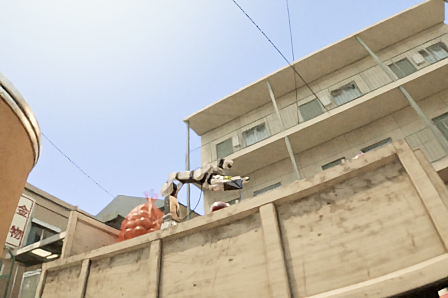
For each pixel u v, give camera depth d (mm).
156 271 710
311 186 614
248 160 9623
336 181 594
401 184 506
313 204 598
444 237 390
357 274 456
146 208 1554
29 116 428
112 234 1490
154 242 783
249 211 675
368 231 493
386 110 8147
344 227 526
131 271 777
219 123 12563
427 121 6308
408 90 7502
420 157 571
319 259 516
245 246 629
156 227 1417
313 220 575
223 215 706
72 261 957
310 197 613
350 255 485
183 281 659
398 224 465
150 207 1571
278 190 659
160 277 706
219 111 11980
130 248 830
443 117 7190
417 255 412
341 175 587
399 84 7337
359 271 457
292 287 510
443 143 5782
